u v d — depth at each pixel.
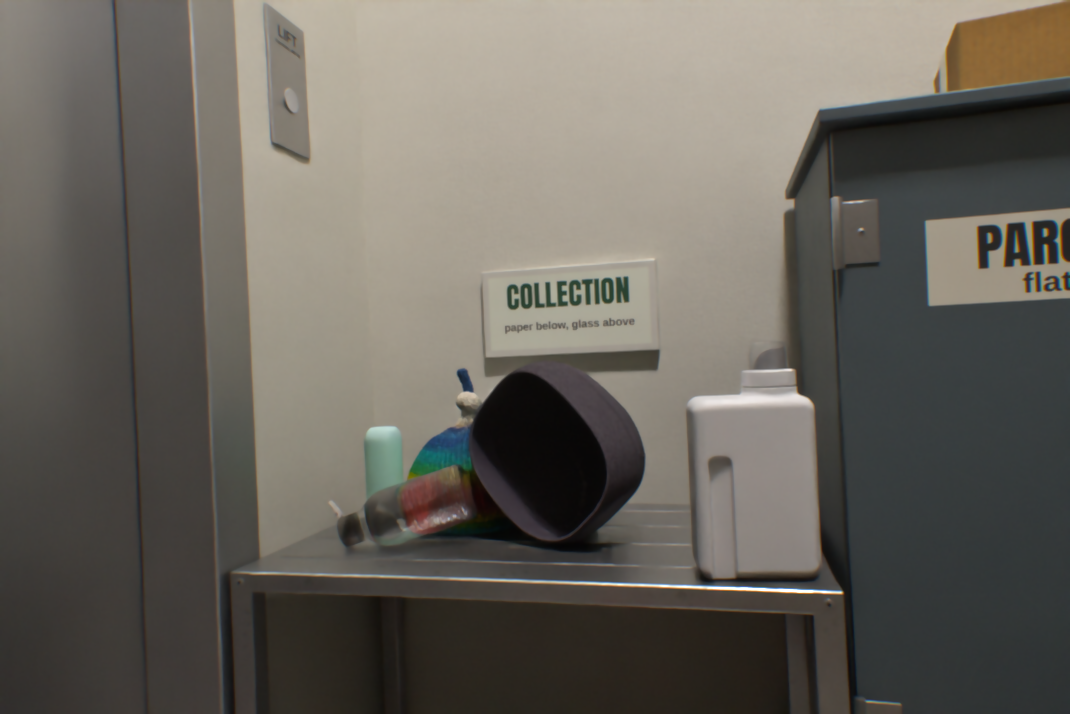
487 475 0.820
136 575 0.734
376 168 1.074
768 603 0.603
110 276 0.718
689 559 0.698
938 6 0.889
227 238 0.754
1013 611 0.598
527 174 1.017
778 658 0.943
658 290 0.975
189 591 0.727
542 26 1.009
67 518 0.661
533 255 1.017
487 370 1.035
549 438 0.909
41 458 0.639
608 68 0.988
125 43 0.737
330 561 0.749
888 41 0.902
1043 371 0.591
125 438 0.727
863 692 0.627
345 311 1.010
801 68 0.927
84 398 0.683
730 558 0.626
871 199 0.620
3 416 0.607
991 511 0.601
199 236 0.719
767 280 0.940
